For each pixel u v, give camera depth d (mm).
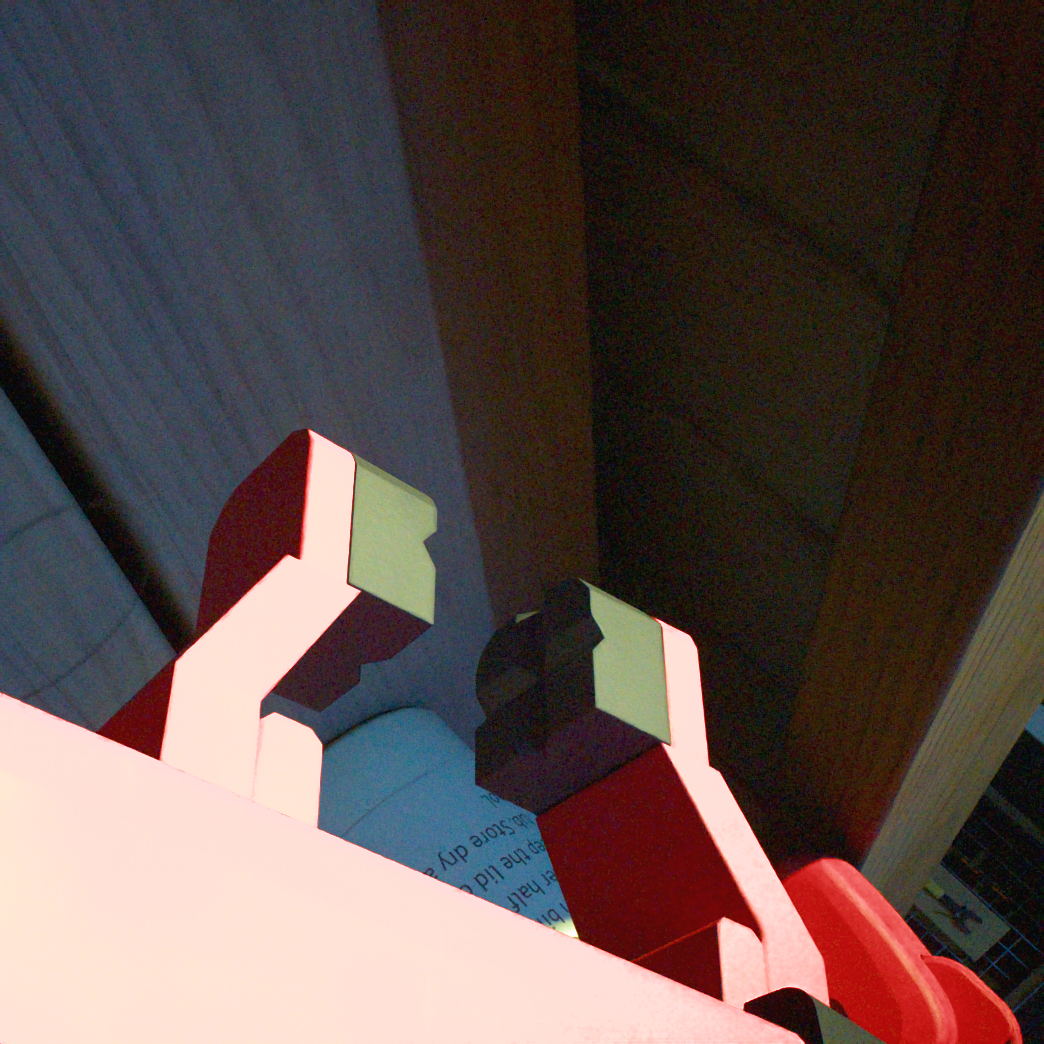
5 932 93
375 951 107
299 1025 101
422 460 384
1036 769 3798
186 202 266
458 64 288
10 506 291
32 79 227
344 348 328
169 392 299
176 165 258
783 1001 136
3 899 94
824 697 458
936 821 596
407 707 489
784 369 425
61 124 236
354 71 271
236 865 104
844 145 338
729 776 719
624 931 156
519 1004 112
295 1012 101
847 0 307
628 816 155
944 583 354
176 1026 96
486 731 163
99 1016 94
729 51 349
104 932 96
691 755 153
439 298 338
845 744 470
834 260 374
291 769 122
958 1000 482
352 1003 104
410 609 141
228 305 293
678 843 151
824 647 434
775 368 428
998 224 258
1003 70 234
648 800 153
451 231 324
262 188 276
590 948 121
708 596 585
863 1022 484
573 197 345
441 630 464
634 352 494
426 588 144
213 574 152
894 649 398
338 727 464
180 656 122
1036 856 4134
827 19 315
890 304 367
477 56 290
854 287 372
